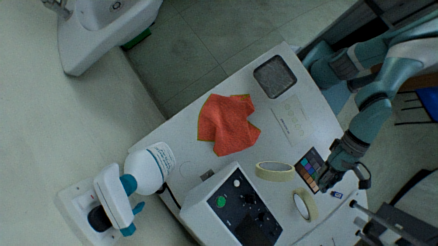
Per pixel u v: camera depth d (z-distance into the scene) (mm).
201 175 421
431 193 1002
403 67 149
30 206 108
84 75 449
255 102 427
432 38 140
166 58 1195
